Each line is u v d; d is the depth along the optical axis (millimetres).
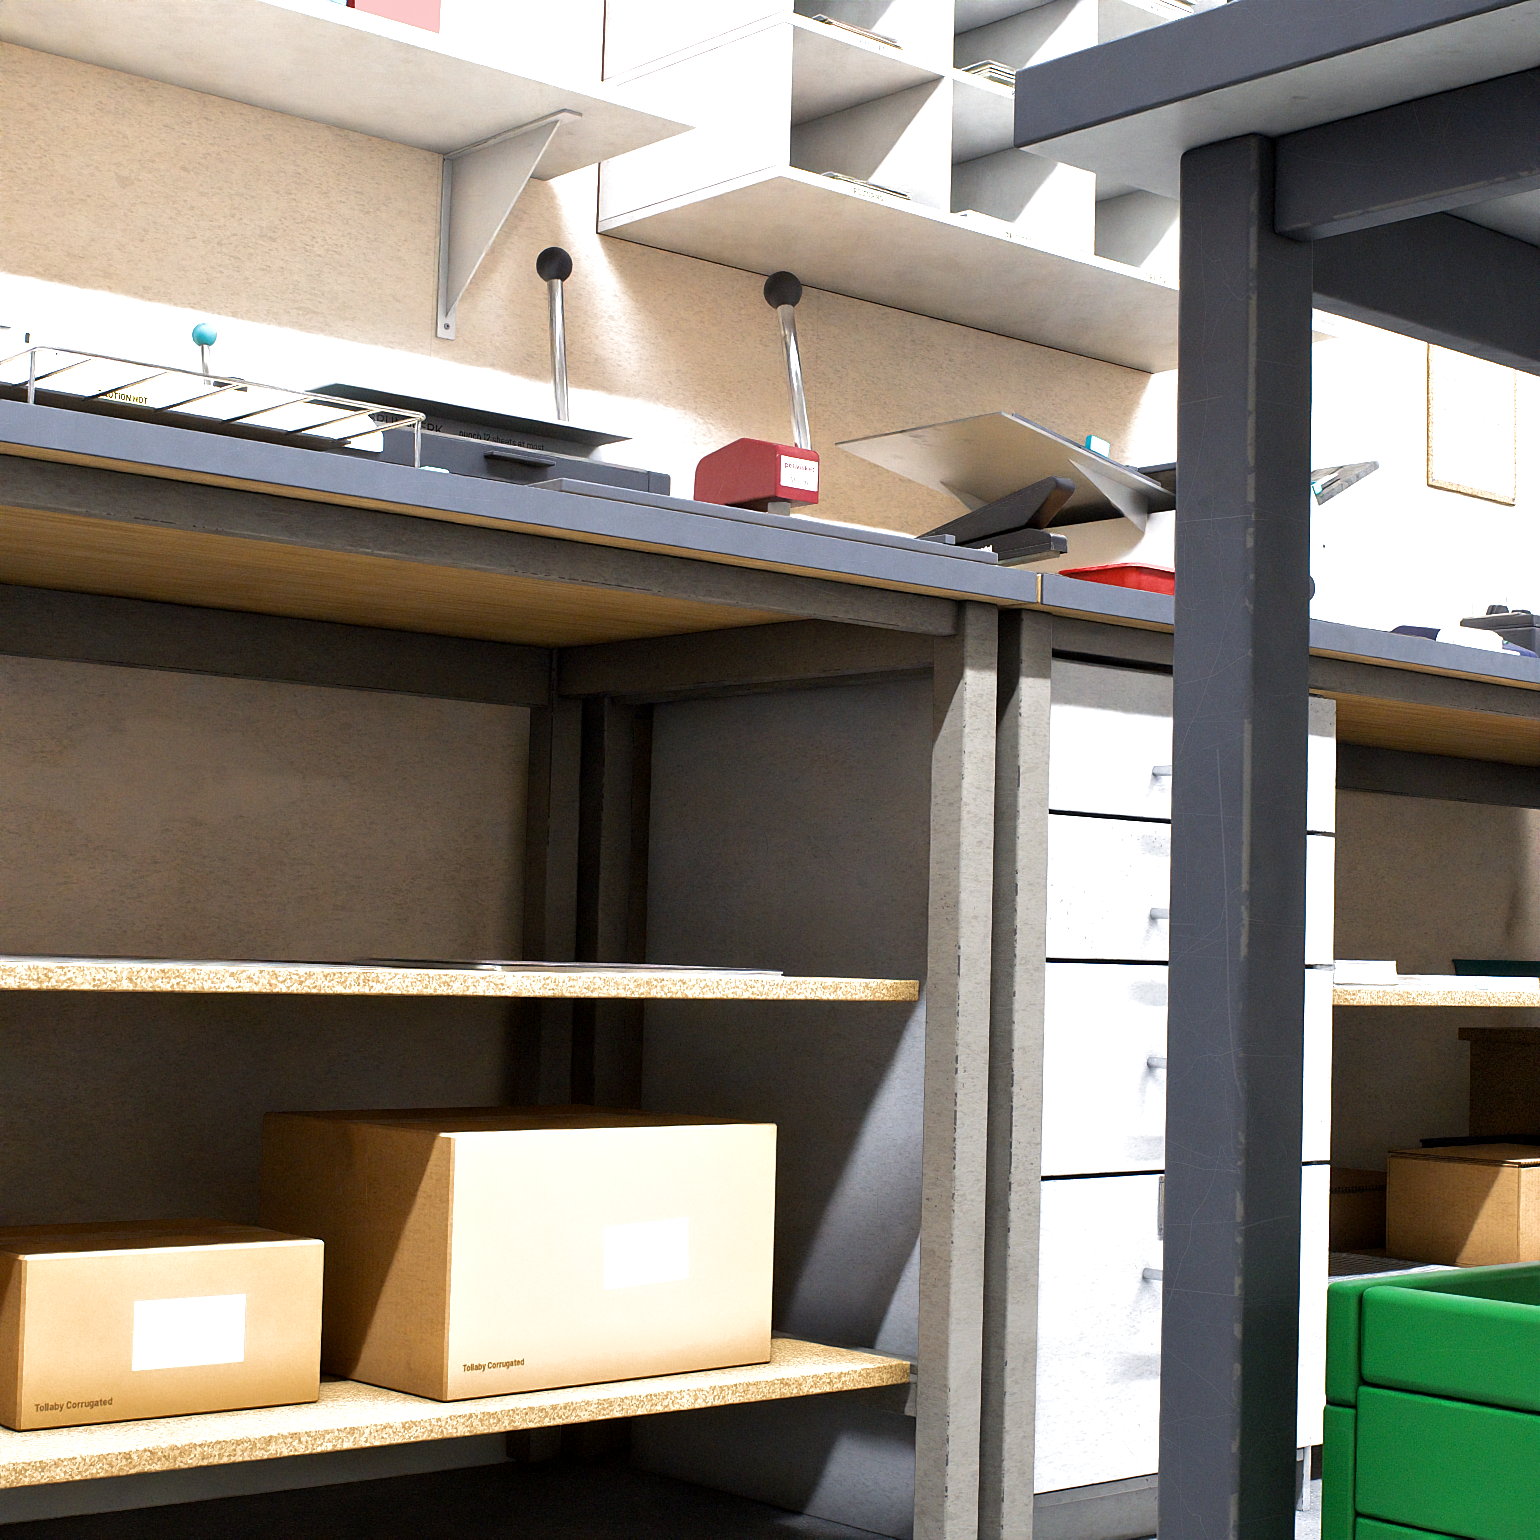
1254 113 743
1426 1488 715
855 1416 2402
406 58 2380
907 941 2393
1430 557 3798
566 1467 2635
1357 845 3656
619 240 2823
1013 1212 2213
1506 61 693
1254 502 751
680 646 2500
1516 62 693
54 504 1669
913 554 2115
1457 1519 707
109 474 1696
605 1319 2036
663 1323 2078
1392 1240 3041
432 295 2660
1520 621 3618
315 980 1825
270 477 1725
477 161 2640
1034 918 2243
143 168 2448
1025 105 780
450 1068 2641
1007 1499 2197
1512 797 3784
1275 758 752
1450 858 3804
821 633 2347
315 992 1825
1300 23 702
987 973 2203
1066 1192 2274
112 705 2409
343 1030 2560
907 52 2696
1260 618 750
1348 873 3640
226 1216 2468
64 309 2390
